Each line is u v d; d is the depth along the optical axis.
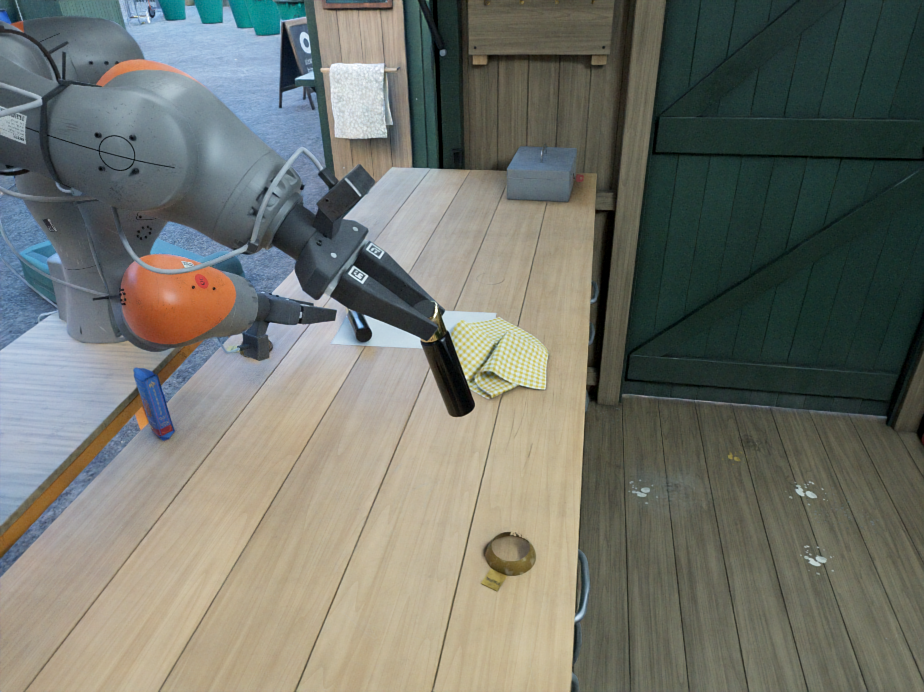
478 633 0.719
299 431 1.029
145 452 0.995
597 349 2.524
